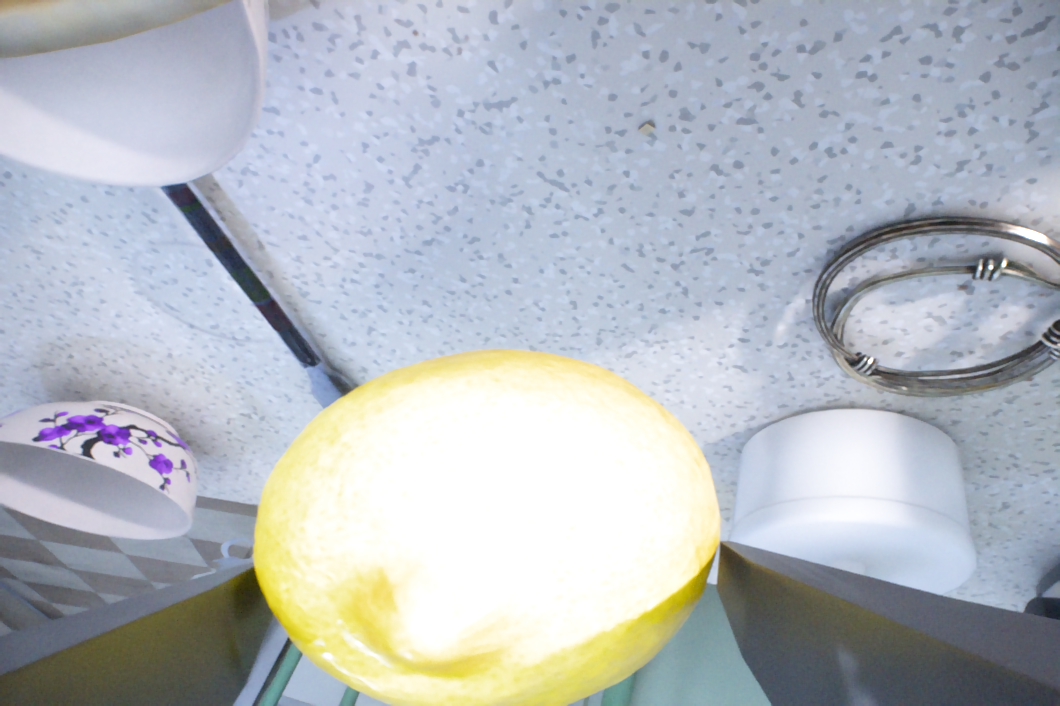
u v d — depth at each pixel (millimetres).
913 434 293
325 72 216
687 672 1073
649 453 100
